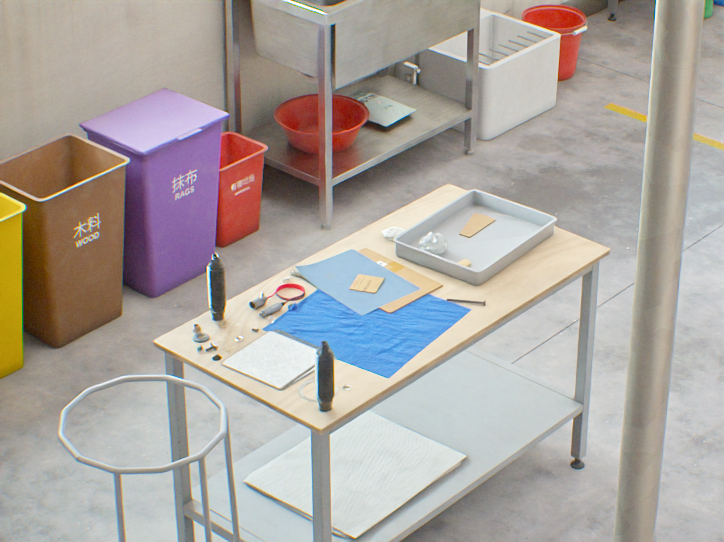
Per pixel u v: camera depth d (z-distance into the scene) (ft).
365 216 23.019
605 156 24.682
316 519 15.352
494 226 17.723
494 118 24.879
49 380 19.617
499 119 24.981
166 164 20.411
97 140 20.504
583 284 17.591
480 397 18.235
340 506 16.568
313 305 16.382
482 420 17.893
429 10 22.711
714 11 29.335
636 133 25.328
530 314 21.129
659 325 3.006
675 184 2.882
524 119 25.463
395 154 23.243
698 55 2.797
